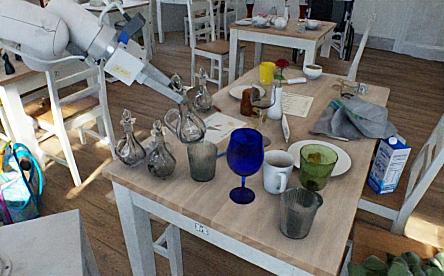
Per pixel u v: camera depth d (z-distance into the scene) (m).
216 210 0.797
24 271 0.657
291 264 0.688
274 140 1.089
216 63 4.143
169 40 5.166
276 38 2.579
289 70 1.714
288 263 0.691
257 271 1.483
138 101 3.110
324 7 3.681
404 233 1.679
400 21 4.565
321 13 3.737
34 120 1.893
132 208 0.983
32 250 0.706
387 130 1.171
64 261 0.684
